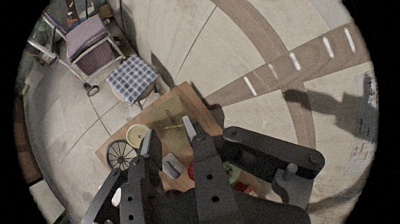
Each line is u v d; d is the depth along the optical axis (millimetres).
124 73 515
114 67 840
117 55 857
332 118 117
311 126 182
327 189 144
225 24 212
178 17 291
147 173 52
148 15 381
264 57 202
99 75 772
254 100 310
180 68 522
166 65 611
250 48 214
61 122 536
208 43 297
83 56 387
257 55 213
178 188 420
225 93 394
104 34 401
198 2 203
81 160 602
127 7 439
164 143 429
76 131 622
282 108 242
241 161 62
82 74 685
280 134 294
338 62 60
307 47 107
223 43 260
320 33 65
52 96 474
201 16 237
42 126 354
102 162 316
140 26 510
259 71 236
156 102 438
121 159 310
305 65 132
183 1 225
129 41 866
